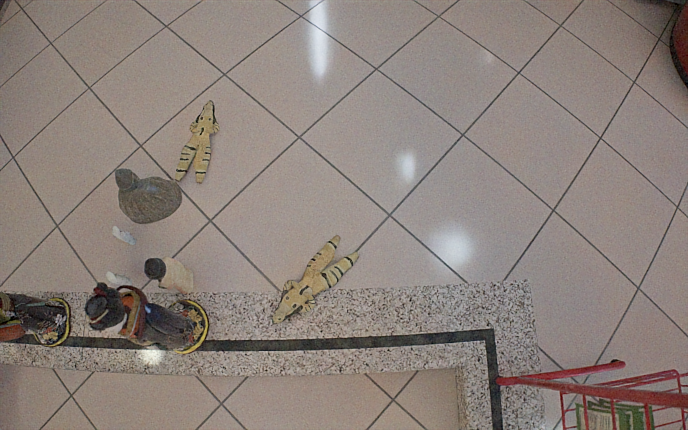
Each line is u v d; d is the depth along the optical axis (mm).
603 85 1067
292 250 888
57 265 862
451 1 1152
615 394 452
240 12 1120
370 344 825
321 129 989
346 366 810
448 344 827
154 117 996
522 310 852
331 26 1103
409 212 922
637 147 1000
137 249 881
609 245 905
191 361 805
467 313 849
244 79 1036
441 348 825
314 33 1093
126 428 874
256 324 834
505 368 811
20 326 652
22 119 996
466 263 885
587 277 878
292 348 819
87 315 480
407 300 857
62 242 881
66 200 917
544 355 820
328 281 843
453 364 816
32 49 1084
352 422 899
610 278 878
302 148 970
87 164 950
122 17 1119
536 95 1042
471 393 794
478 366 813
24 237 882
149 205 832
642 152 996
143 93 1021
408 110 1012
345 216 916
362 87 1033
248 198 926
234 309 843
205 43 1078
